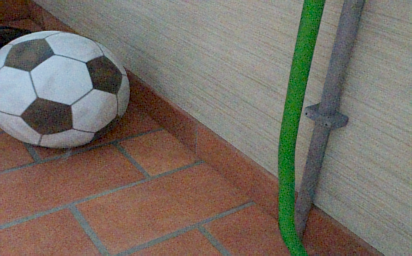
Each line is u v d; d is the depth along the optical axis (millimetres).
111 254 586
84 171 733
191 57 695
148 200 676
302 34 394
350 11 406
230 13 580
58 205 662
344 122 475
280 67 538
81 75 665
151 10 748
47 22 1228
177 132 808
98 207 660
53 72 651
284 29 511
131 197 681
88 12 979
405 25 390
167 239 611
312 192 548
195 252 591
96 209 657
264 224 639
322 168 539
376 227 500
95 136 733
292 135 458
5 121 681
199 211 659
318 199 565
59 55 664
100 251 591
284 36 515
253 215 655
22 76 649
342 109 481
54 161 754
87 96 670
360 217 515
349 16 409
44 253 583
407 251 475
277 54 535
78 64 667
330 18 453
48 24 1227
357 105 463
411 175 438
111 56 727
